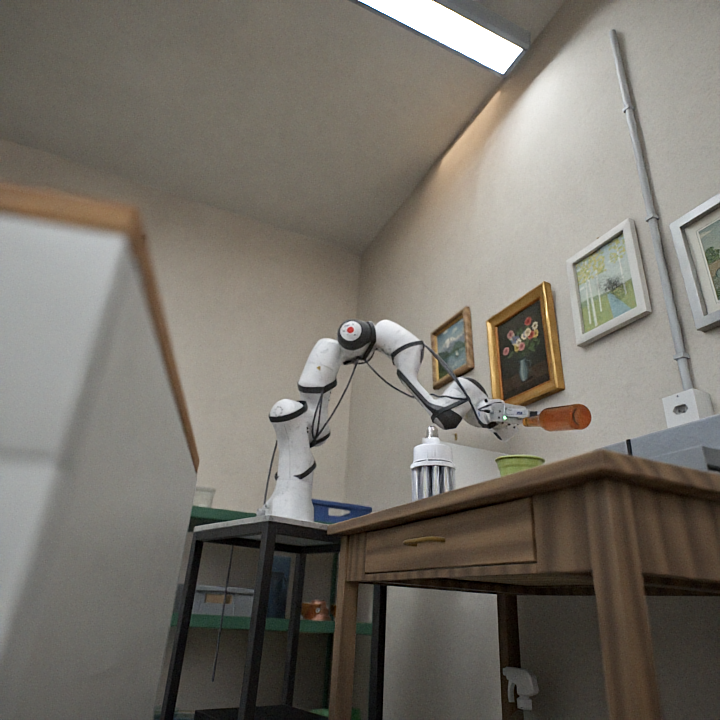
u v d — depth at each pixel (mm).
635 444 999
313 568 2688
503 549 824
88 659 338
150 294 365
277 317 3118
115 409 318
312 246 3411
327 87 2426
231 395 2832
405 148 2720
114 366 304
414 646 1977
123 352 318
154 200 3056
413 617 2026
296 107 2533
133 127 2695
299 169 2891
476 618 1702
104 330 282
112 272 284
